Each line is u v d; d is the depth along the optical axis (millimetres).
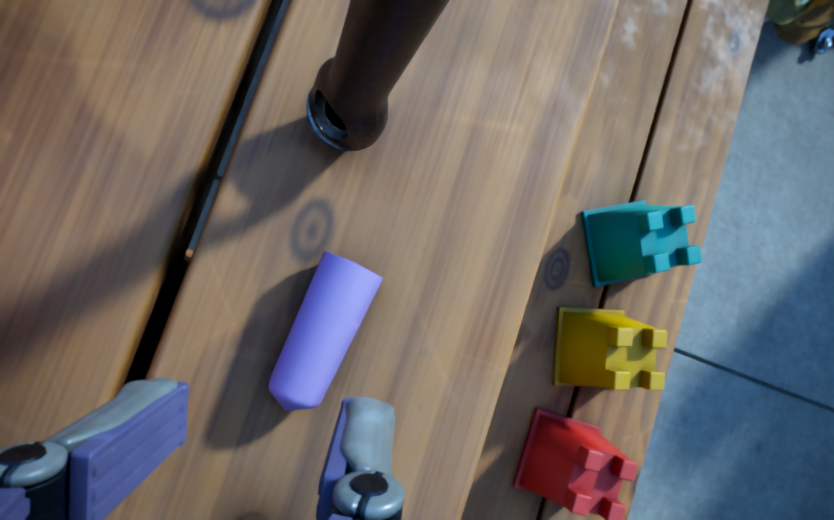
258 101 189
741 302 1226
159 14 179
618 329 490
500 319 219
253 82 888
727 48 649
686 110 628
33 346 168
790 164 1276
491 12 218
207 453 184
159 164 179
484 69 217
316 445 195
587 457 479
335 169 198
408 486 206
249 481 188
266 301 190
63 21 170
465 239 214
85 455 84
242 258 187
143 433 100
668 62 621
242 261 187
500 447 550
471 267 215
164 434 109
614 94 596
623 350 509
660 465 1151
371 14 99
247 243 188
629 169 602
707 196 638
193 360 182
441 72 211
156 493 179
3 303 165
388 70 121
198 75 183
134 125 177
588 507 479
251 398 188
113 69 175
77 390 171
